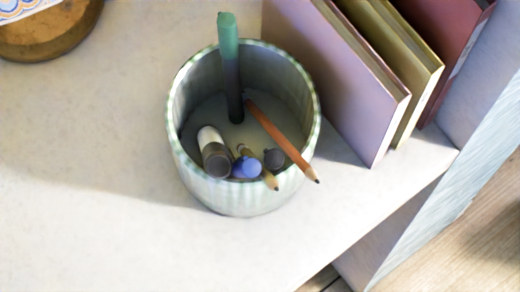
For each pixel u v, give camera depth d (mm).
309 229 858
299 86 808
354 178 868
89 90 883
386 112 741
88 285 845
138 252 852
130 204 861
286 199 848
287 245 855
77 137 873
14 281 845
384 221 1224
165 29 896
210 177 761
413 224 1173
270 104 874
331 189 866
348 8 754
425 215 1183
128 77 886
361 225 859
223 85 863
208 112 871
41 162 868
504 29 675
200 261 851
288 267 850
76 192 862
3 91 881
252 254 852
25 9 538
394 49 731
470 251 1668
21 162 867
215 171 733
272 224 858
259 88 874
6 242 852
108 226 856
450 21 694
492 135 944
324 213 861
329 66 783
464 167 1018
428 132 878
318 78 825
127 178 866
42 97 881
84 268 848
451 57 729
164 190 864
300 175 808
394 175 869
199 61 791
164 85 884
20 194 861
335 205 863
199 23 898
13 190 862
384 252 1320
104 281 846
